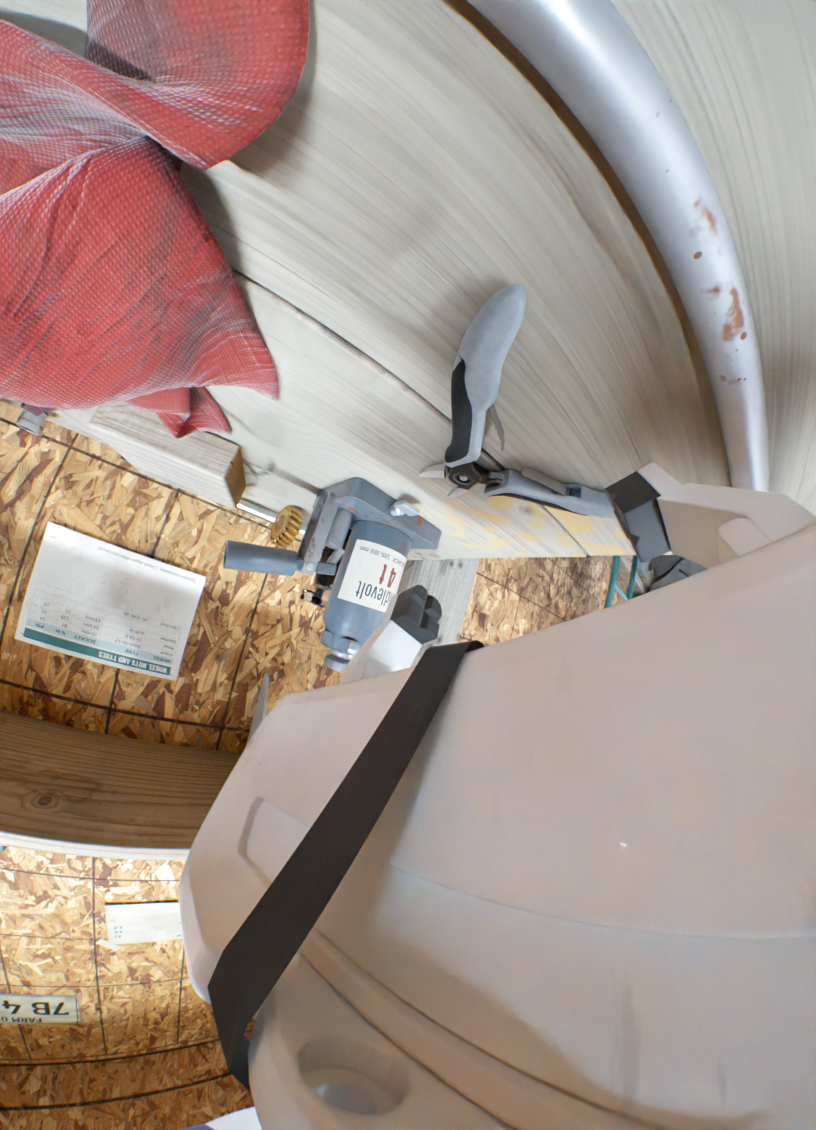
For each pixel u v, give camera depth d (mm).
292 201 54
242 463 279
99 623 347
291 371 134
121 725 363
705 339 50
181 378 104
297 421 182
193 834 261
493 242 58
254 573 499
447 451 159
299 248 69
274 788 65
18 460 261
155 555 400
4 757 192
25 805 165
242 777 78
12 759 198
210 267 65
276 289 86
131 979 278
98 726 340
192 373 108
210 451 224
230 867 50
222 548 464
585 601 1334
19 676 270
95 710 340
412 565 653
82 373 65
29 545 282
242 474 301
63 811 190
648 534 58
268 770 74
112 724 354
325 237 65
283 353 121
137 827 229
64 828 174
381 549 287
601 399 98
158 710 401
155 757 358
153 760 349
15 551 269
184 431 189
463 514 261
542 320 77
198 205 53
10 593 266
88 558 336
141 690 386
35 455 276
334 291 85
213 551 456
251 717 497
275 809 62
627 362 78
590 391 96
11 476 257
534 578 1029
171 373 94
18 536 271
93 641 341
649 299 56
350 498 245
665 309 56
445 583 689
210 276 68
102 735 336
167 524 409
